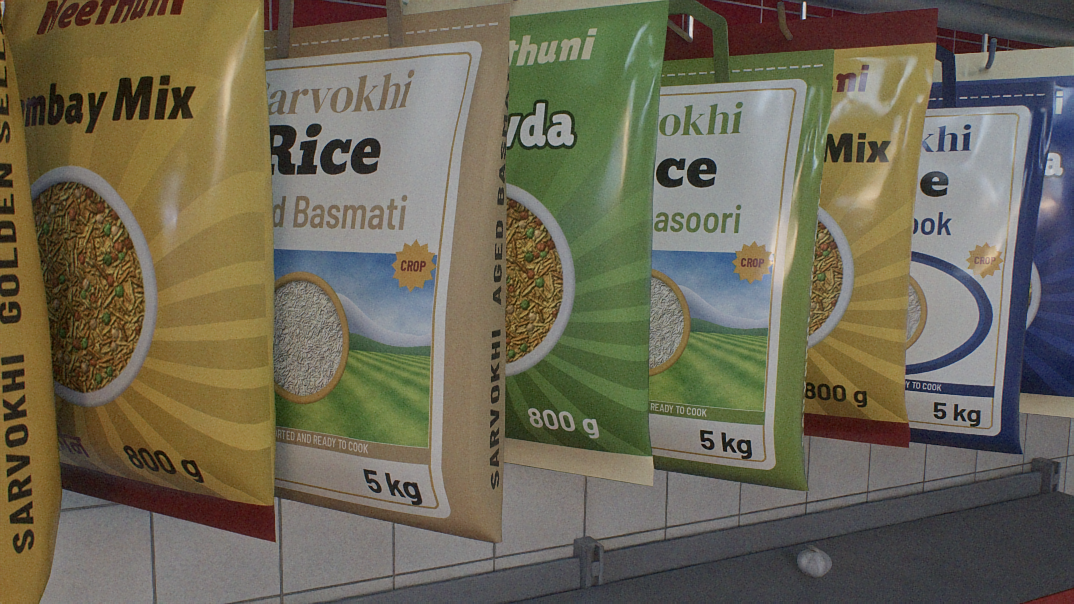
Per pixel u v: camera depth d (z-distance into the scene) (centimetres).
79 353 47.7
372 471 51.6
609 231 55.6
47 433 42.8
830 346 68.7
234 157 44.4
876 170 66.7
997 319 72.0
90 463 51.7
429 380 49.7
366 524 107.3
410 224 50.0
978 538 138.6
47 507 43.0
